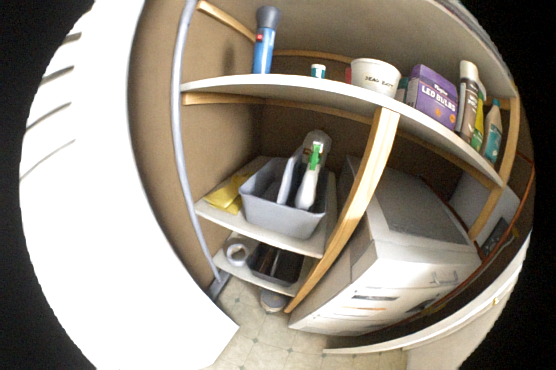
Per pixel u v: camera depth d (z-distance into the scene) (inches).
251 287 36.15
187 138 15.33
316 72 10.62
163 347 4.13
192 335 7.85
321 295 14.80
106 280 2.21
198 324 9.09
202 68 12.95
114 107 2.08
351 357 16.24
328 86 7.73
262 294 28.94
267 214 15.76
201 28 9.15
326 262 15.14
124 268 3.22
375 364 11.68
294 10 9.54
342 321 14.85
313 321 17.29
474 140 5.22
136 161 9.53
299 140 34.33
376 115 8.15
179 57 7.95
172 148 13.57
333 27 11.95
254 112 29.67
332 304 11.94
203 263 23.94
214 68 14.69
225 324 15.40
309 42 18.91
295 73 27.07
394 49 11.16
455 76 6.19
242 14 10.59
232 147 25.83
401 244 8.25
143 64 6.25
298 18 11.38
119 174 2.93
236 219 18.08
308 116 31.03
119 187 3.01
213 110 18.04
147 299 4.05
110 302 1.98
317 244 15.93
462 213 11.05
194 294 7.91
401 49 10.12
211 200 19.61
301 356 18.70
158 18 4.13
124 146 2.89
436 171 24.21
